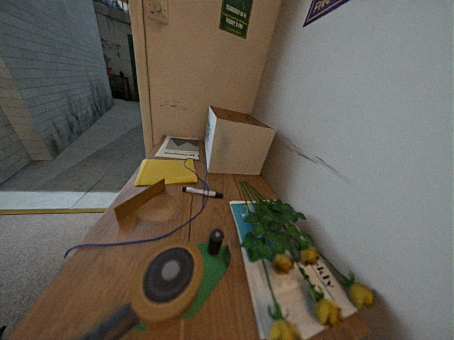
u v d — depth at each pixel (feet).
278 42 2.133
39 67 4.266
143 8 1.858
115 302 0.656
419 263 0.675
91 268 0.743
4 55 3.255
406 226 0.725
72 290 0.659
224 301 0.749
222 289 0.792
